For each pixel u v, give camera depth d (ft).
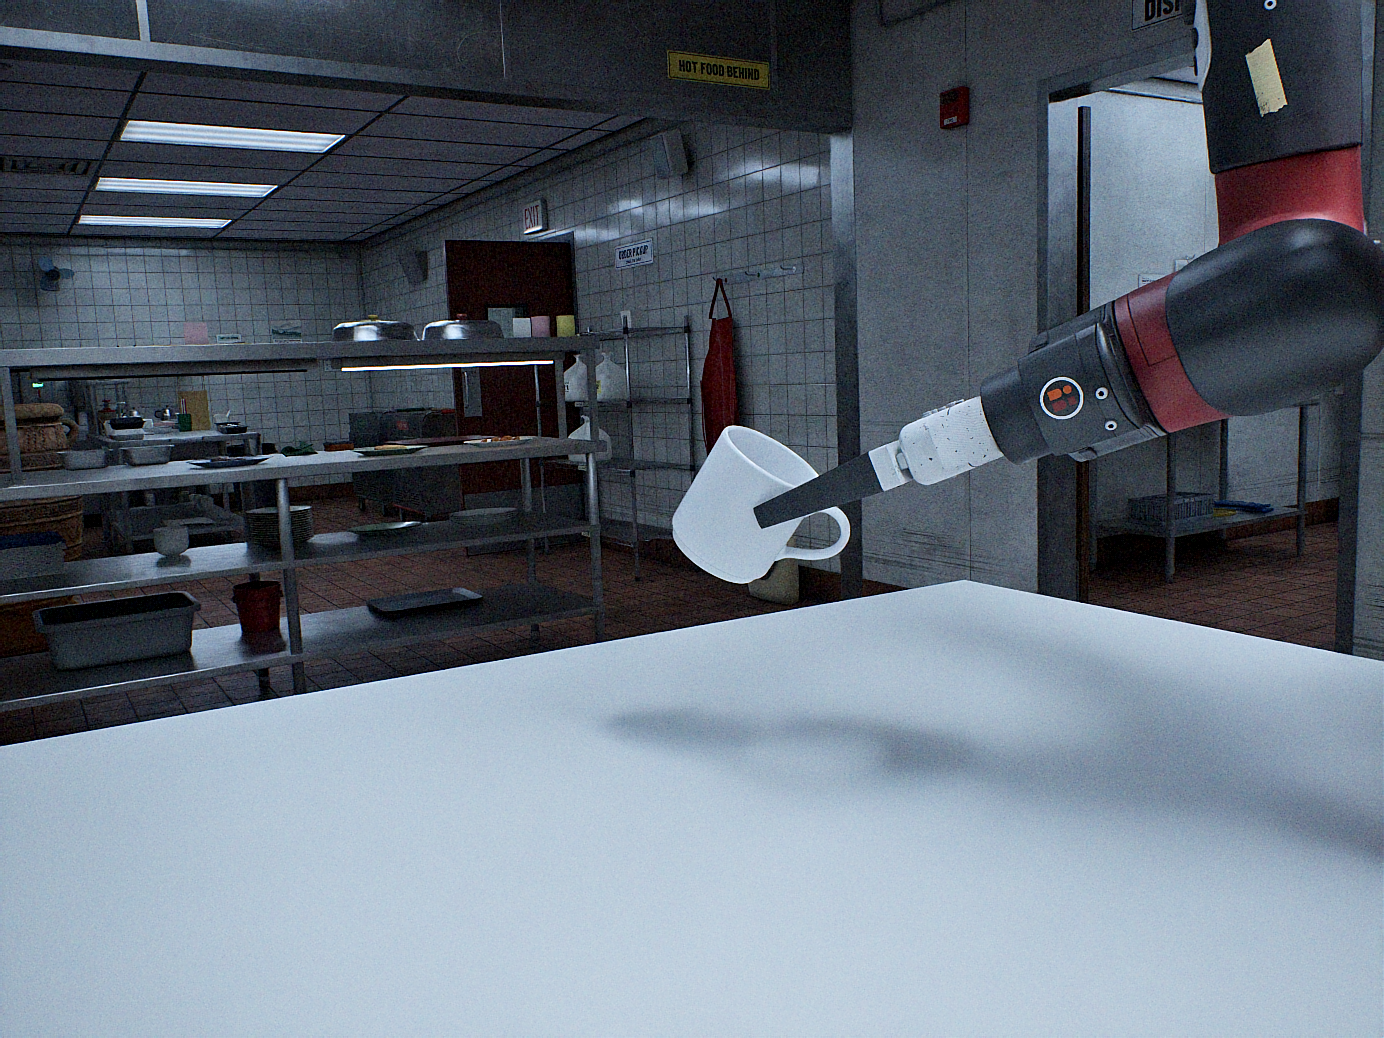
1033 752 2.501
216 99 18.580
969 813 2.181
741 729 2.747
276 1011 1.592
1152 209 20.163
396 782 2.484
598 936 1.766
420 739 2.776
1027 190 13.893
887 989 1.581
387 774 2.538
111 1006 1.624
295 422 37.402
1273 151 2.238
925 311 15.612
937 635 3.599
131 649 12.424
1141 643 3.393
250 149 22.530
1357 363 1.898
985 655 3.332
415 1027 1.538
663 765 2.519
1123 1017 1.491
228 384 36.206
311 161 24.019
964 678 3.102
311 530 13.670
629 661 3.440
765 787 2.361
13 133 20.348
